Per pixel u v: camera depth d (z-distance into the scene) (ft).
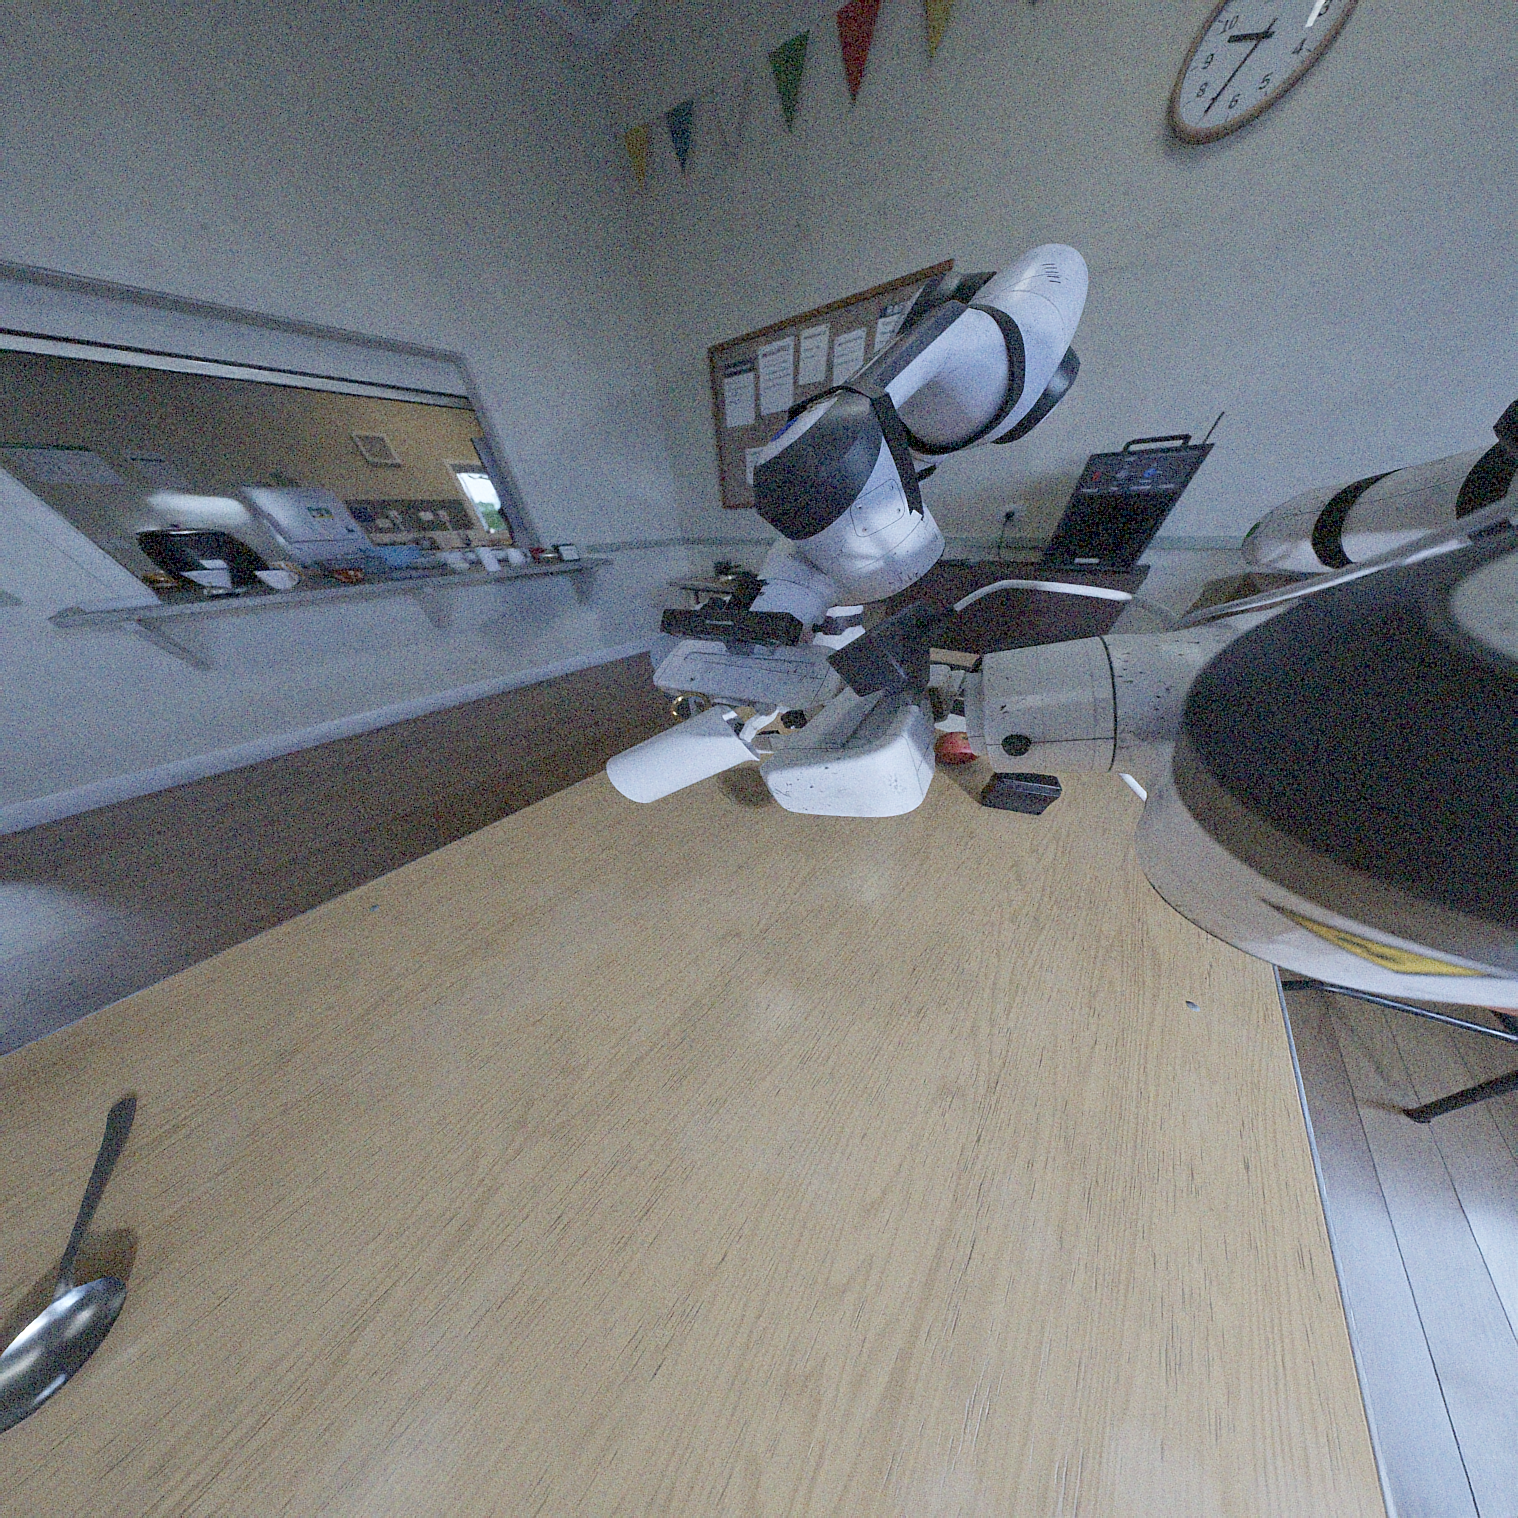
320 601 5.741
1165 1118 0.807
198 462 11.246
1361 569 0.349
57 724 4.714
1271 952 0.396
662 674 1.305
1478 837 0.167
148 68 3.503
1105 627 4.775
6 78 3.174
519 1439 0.546
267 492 11.113
